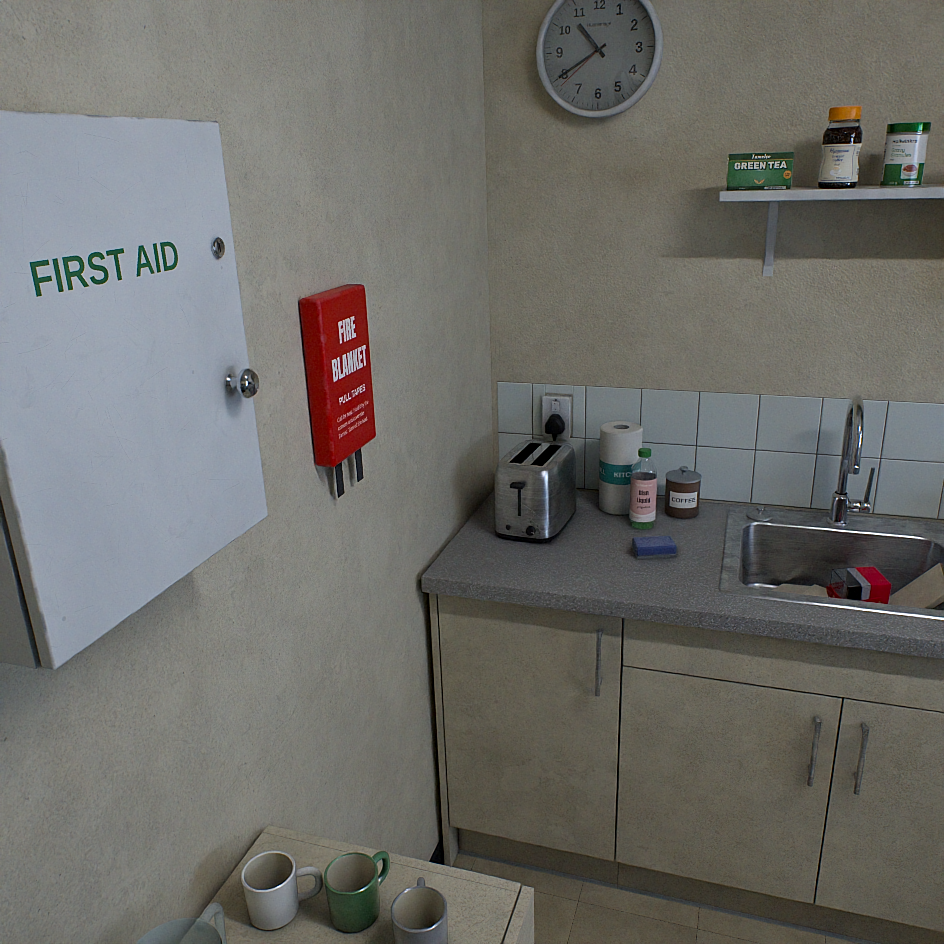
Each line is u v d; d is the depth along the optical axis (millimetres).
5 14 821
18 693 903
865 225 2012
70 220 725
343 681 1664
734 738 1910
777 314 2139
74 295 736
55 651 748
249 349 1263
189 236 877
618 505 2266
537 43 2056
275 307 1322
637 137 2100
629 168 2130
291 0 1294
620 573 1960
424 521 2018
